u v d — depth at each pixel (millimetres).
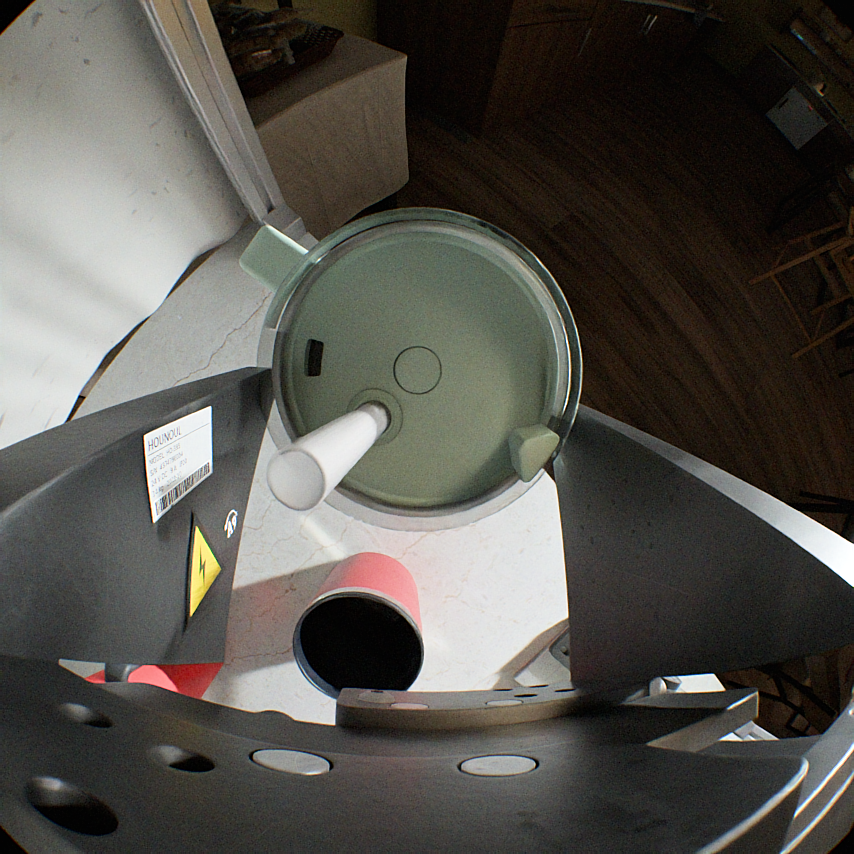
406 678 258
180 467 50
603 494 77
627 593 62
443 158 1377
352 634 354
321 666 267
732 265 1443
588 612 74
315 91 561
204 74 175
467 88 1062
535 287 92
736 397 1365
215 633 62
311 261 87
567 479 95
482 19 711
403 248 90
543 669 388
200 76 170
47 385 321
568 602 84
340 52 581
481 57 879
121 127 178
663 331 1363
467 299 92
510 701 50
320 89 562
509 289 91
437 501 102
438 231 91
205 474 60
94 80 111
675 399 1338
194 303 412
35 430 333
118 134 183
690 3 728
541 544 411
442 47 925
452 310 93
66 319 292
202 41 138
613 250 1383
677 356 1357
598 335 1338
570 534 89
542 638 401
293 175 749
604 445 79
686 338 1369
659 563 55
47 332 277
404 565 400
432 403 97
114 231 268
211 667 330
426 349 95
